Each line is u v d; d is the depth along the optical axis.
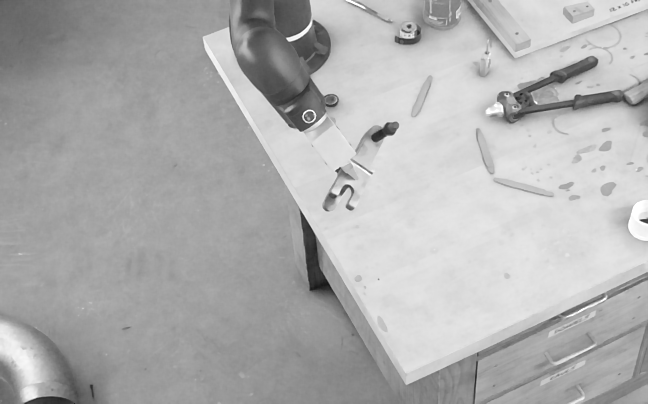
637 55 2.614
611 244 2.297
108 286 3.388
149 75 3.913
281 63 2.034
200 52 3.964
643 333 2.720
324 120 2.109
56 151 3.730
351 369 3.163
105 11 4.131
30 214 3.576
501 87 2.579
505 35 2.633
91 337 3.282
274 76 2.036
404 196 2.407
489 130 2.503
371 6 2.769
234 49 2.131
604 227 2.324
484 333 2.192
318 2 2.791
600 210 2.350
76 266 3.440
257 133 2.574
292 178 2.457
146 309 3.329
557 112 2.522
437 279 2.275
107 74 3.931
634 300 2.575
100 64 3.964
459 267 2.289
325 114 2.116
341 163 2.096
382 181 2.436
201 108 3.801
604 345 2.668
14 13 4.165
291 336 3.241
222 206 3.543
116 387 3.176
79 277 3.415
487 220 2.355
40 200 3.608
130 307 3.337
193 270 3.403
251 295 3.335
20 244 3.506
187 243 3.465
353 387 3.128
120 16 4.109
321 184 2.442
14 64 3.997
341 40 2.704
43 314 3.341
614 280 2.259
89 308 3.343
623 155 2.435
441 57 2.648
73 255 3.466
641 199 2.360
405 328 2.211
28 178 3.668
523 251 2.302
